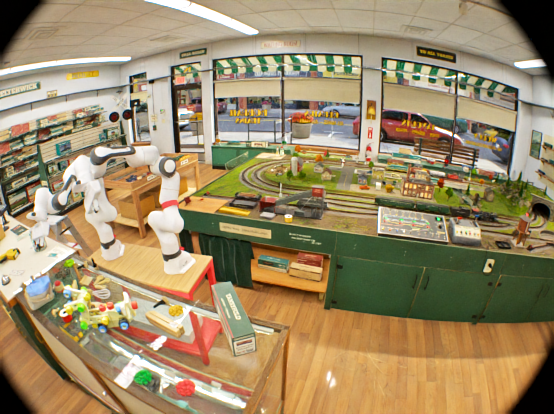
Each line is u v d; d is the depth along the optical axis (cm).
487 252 169.4
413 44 447.3
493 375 138.6
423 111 509.4
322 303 249.5
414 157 510.0
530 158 415.4
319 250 218.5
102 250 176.9
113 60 560.5
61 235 237.0
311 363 186.9
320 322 227.0
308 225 218.7
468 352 169.2
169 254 162.3
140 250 191.4
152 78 672.6
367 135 565.5
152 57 646.0
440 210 229.0
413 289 203.7
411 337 199.2
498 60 365.8
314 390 163.9
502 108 424.7
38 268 133.8
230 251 253.7
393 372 169.7
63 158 436.0
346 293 226.1
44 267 135.7
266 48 554.8
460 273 183.9
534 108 371.0
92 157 112.0
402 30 377.6
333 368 180.9
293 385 168.9
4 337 157.5
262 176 337.5
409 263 196.9
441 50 428.3
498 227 202.6
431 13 256.2
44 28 203.6
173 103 701.3
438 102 488.3
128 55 576.3
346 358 188.7
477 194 268.5
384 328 213.5
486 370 145.9
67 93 536.9
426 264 192.2
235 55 582.5
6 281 111.9
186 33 461.6
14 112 394.8
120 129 576.8
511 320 178.2
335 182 311.2
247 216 235.1
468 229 181.2
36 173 478.7
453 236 183.4
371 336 206.9
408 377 162.5
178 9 304.2
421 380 157.2
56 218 243.5
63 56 382.5
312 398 157.7
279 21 417.8
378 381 164.5
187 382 76.6
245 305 249.0
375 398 151.2
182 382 76.3
